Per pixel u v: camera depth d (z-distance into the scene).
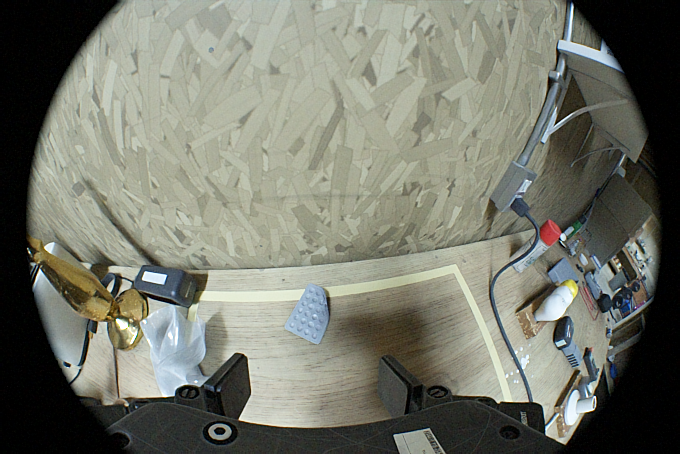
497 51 0.104
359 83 0.145
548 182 0.321
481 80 0.139
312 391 0.182
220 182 0.195
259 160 0.188
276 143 0.178
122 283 0.208
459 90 0.152
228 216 0.238
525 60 0.101
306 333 0.244
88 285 0.081
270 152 0.184
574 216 0.802
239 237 0.275
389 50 0.120
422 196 0.280
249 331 0.233
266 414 0.145
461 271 0.350
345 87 0.146
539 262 0.377
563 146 0.219
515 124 0.186
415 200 0.284
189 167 0.166
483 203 0.327
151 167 0.144
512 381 0.160
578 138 0.195
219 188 0.200
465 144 0.213
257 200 0.229
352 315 0.276
